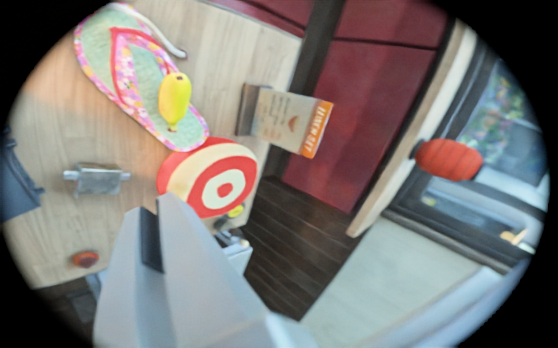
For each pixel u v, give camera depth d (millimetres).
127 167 337
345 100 756
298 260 1136
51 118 235
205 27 293
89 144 282
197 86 339
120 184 344
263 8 598
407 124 680
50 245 310
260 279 1380
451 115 630
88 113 262
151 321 50
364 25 652
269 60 397
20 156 230
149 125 298
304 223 1060
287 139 397
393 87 649
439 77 479
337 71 750
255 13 582
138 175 357
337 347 1080
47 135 242
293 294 1216
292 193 1071
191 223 70
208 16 286
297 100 362
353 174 794
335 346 1088
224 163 380
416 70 597
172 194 86
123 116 293
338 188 843
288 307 1265
